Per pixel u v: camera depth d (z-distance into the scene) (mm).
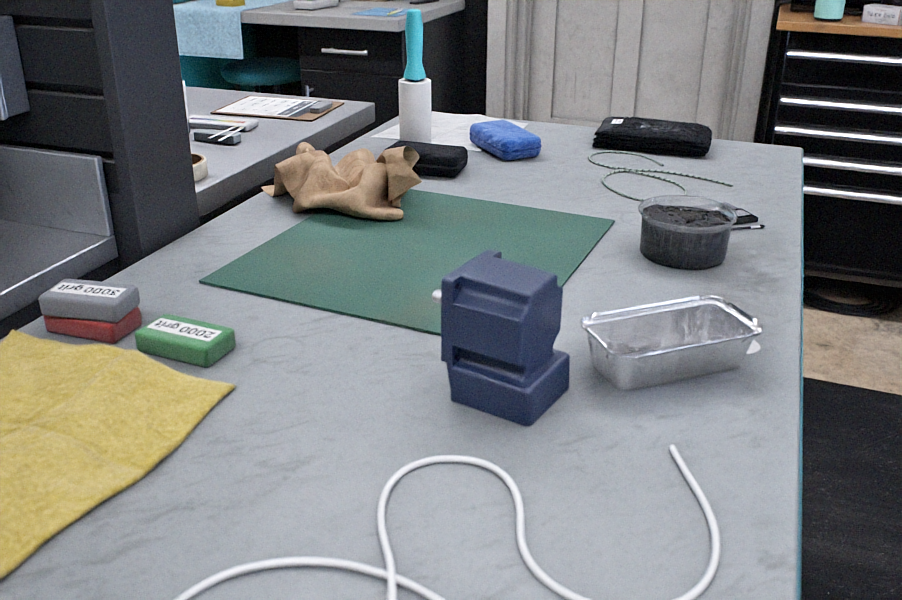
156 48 1023
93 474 649
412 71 1393
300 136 1471
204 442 696
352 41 2917
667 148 1439
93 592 546
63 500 619
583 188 1286
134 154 1016
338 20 2843
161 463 670
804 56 2515
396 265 1014
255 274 989
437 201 1220
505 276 716
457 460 672
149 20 1003
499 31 3293
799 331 876
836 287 3069
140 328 874
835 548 1847
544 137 1547
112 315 831
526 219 1156
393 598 534
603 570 567
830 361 2592
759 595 546
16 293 923
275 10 2985
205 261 1031
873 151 2582
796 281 986
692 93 3307
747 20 2987
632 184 1305
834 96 2559
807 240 2759
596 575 563
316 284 965
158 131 1050
